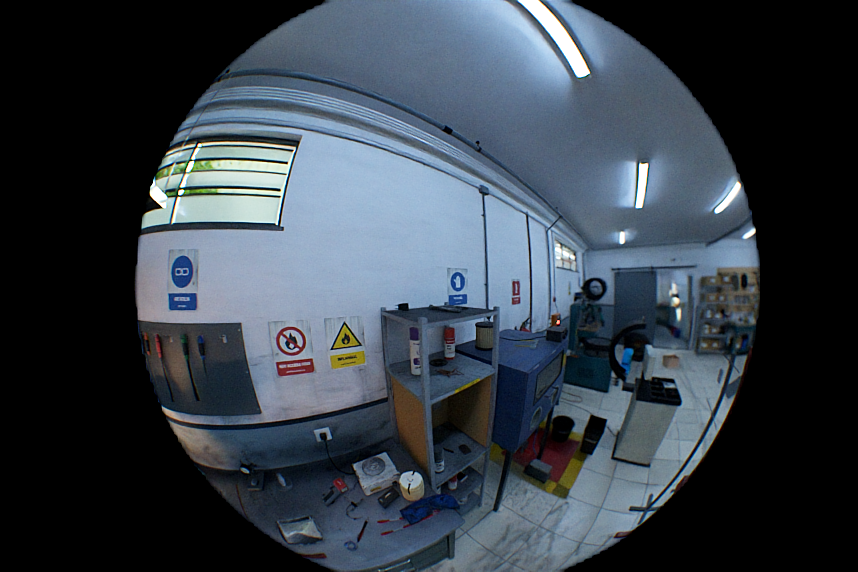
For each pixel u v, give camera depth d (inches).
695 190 34.17
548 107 29.00
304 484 17.86
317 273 30.10
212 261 17.17
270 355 23.65
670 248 115.95
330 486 19.64
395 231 40.61
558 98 25.64
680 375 69.06
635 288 148.91
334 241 32.09
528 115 32.83
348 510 15.31
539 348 43.93
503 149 47.57
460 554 17.64
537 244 90.25
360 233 35.46
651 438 30.91
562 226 115.52
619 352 141.47
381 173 37.86
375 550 8.70
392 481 23.25
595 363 96.04
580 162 47.38
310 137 26.61
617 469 33.75
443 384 30.03
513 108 31.38
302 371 27.09
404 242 42.11
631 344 118.68
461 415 42.60
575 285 148.20
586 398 87.36
